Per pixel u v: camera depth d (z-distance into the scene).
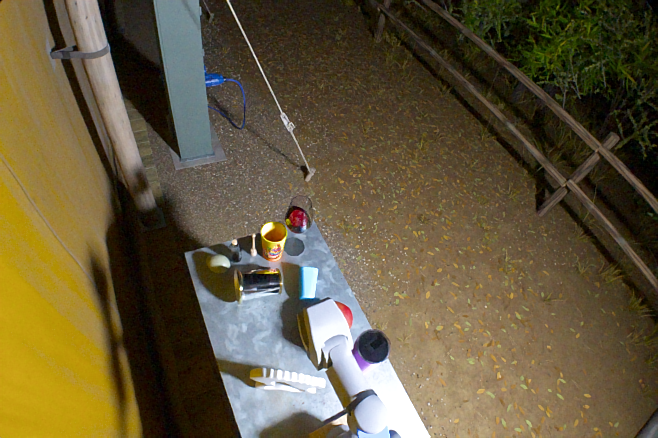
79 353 0.763
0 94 0.636
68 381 0.657
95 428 0.709
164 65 1.784
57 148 1.025
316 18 3.996
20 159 0.701
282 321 1.039
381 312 1.958
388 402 0.957
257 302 1.060
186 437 1.453
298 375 0.826
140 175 1.696
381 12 3.623
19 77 0.774
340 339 0.684
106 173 1.839
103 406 0.805
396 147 2.825
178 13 1.601
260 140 2.596
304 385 0.847
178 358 1.639
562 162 2.967
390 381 0.992
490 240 2.391
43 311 0.639
